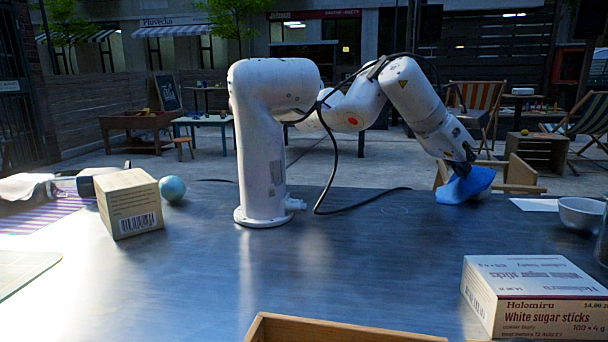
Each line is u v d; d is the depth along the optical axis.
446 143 0.708
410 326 0.442
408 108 0.666
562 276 0.440
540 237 0.655
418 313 0.465
